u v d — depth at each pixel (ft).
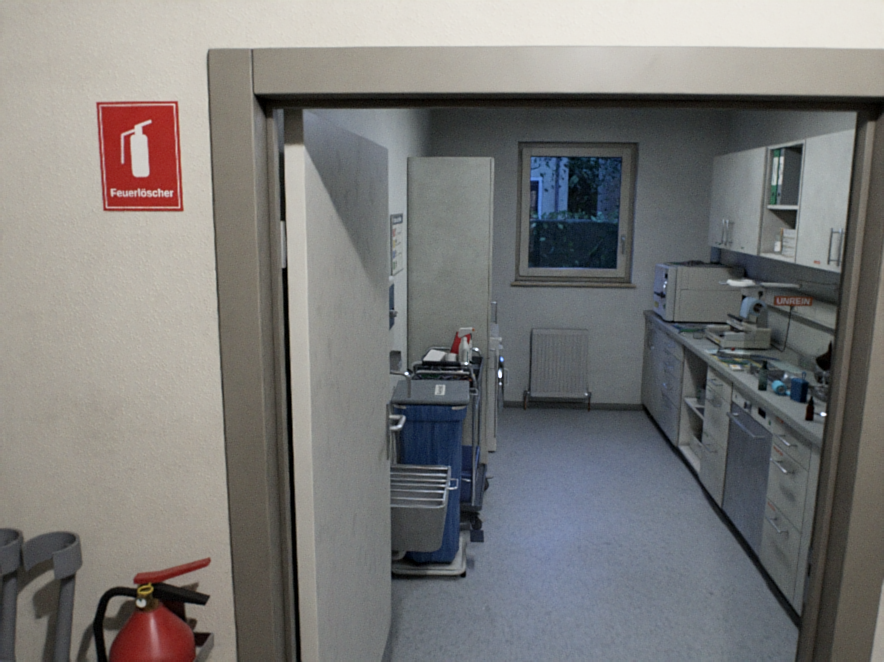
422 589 10.925
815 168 11.315
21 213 4.187
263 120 4.131
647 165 19.216
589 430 18.656
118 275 4.216
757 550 11.312
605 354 20.232
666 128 19.008
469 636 9.738
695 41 3.765
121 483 4.462
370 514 7.211
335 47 3.861
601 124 19.104
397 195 12.720
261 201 4.133
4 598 4.404
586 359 19.961
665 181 19.260
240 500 4.384
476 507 12.723
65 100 4.047
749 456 11.788
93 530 4.537
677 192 19.291
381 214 7.479
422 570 11.209
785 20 3.715
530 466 16.083
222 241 4.096
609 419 19.615
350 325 6.027
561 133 19.217
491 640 9.651
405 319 14.308
